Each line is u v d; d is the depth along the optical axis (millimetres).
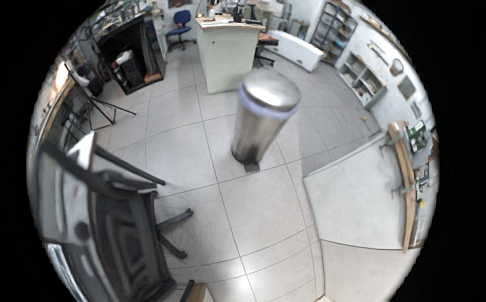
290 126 1181
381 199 300
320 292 630
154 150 1012
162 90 1264
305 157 1084
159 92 1252
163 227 702
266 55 1713
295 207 934
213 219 875
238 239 838
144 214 396
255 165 983
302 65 1603
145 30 565
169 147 1029
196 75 1370
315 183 849
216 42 700
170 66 1464
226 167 1006
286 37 1311
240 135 688
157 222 827
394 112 918
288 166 1042
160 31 1002
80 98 862
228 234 847
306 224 890
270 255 803
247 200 935
